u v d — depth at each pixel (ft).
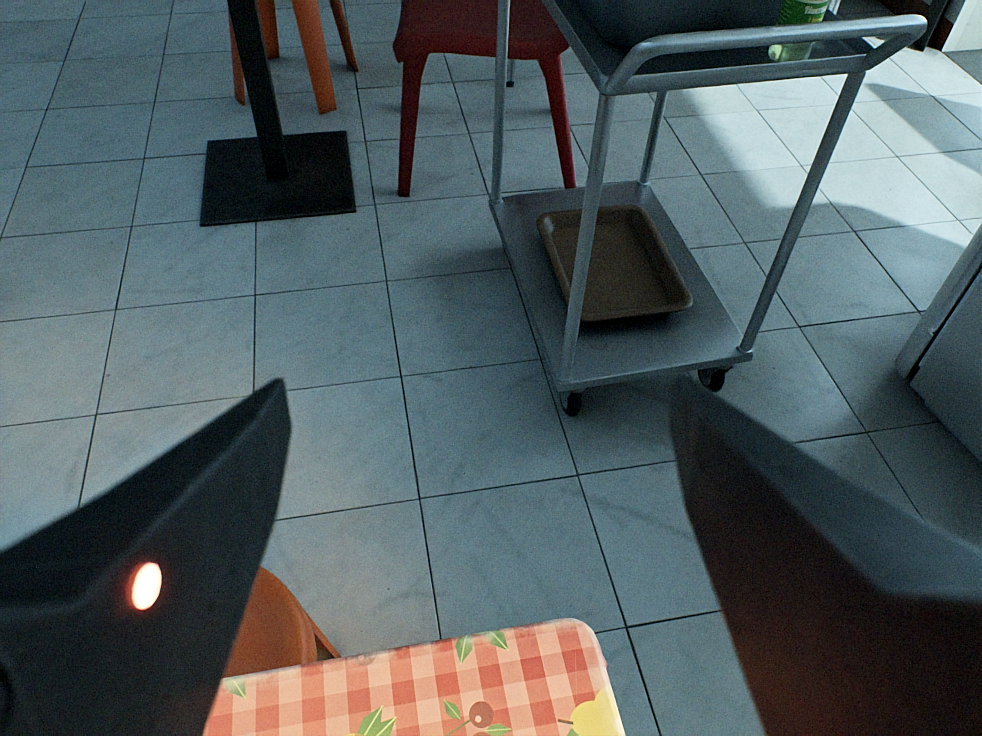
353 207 7.006
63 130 7.752
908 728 0.233
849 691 0.262
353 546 4.754
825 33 3.212
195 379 5.617
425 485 5.066
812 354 5.972
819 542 0.272
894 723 0.239
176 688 0.301
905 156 7.896
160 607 0.284
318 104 8.031
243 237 6.715
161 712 0.291
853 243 6.912
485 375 5.727
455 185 7.327
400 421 5.416
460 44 6.209
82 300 6.132
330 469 5.129
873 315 6.288
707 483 0.363
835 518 0.278
